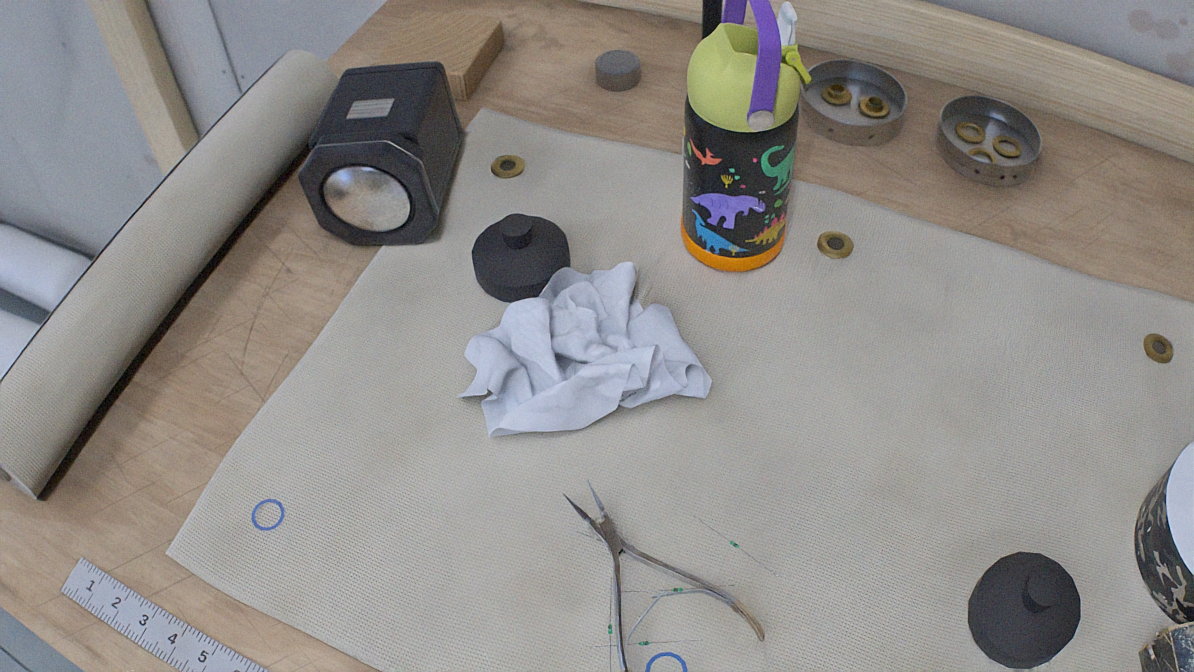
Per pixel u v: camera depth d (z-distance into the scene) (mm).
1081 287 623
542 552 529
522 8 877
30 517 556
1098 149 718
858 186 698
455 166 735
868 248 657
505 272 629
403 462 572
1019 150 710
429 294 654
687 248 656
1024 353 591
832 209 683
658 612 502
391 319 642
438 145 672
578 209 697
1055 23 698
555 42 836
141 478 573
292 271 679
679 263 658
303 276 675
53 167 1688
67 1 1234
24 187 1833
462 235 688
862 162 715
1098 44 691
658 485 552
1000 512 521
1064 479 530
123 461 582
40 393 544
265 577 526
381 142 615
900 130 738
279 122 706
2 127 1659
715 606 502
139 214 634
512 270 629
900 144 727
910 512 528
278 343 637
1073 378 576
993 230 664
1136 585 479
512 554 530
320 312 652
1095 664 453
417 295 654
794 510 535
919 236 662
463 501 553
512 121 766
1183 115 674
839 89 764
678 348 603
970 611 476
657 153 730
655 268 656
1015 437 552
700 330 621
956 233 662
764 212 603
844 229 670
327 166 624
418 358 620
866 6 752
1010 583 464
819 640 484
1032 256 644
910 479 541
